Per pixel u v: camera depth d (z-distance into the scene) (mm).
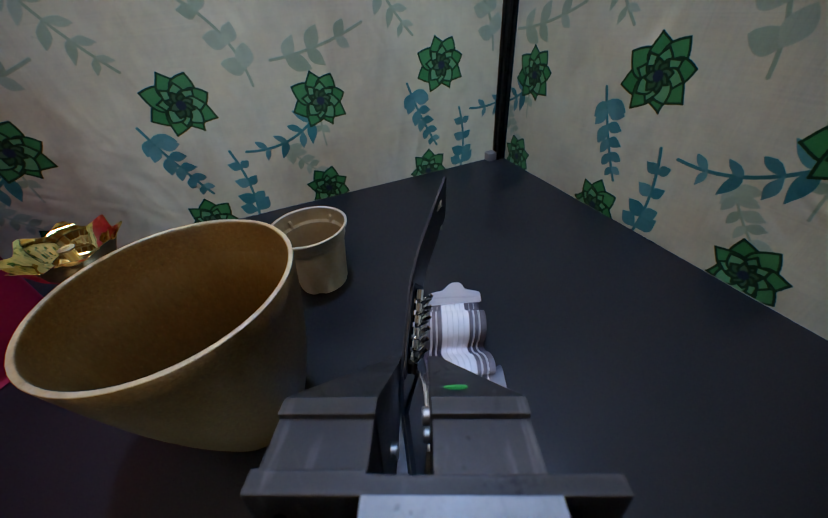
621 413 270
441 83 586
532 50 543
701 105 346
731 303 350
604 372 299
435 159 666
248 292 290
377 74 539
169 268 258
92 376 205
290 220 412
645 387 285
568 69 488
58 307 200
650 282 383
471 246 466
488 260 439
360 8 481
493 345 332
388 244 487
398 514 62
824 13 254
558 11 475
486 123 663
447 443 77
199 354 155
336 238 370
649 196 428
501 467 72
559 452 251
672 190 399
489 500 63
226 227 258
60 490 258
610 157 465
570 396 284
